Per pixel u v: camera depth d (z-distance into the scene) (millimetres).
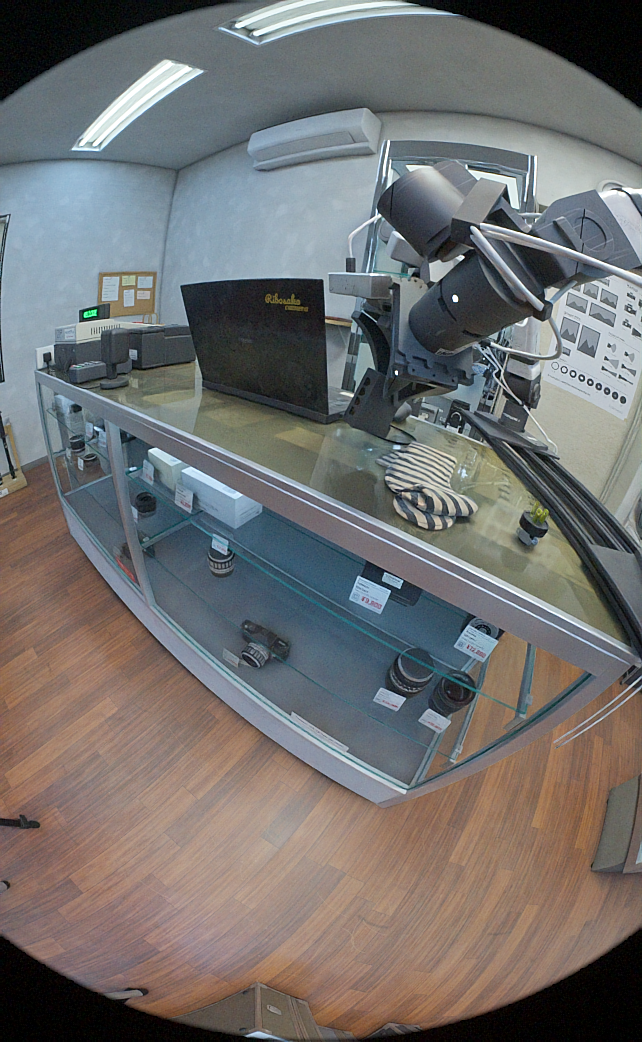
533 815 606
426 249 149
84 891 257
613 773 645
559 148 410
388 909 398
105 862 382
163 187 1516
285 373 494
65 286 1477
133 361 801
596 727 863
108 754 688
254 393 572
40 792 475
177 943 213
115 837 468
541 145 457
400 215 138
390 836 618
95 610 1128
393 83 421
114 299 1881
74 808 490
